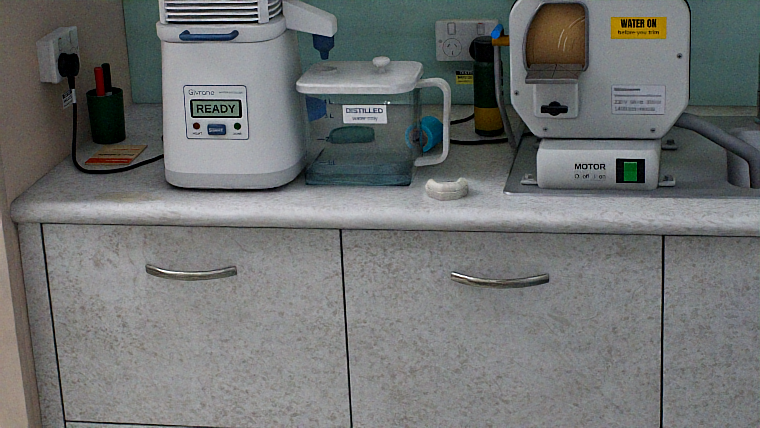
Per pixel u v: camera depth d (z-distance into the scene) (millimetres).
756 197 2499
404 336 2614
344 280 2602
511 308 2564
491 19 3021
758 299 2485
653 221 2456
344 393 2667
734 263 2474
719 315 2505
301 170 2702
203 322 2672
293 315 2638
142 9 3149
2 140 2619
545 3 2549
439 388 2632
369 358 2638
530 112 2613
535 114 2584
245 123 2603
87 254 2671
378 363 2638
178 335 2688
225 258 2627
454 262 2557
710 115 2949
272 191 2646
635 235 2488
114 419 2763
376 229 2565
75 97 2796
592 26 2550
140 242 2646
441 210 2523
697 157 2706
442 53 3037
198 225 2604
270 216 2568
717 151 2732
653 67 2553
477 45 2842
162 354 2705
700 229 2446
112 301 2690
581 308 2543
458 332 2594
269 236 2600
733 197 2506
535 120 2616
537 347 2578
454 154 2793
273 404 2698
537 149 2790
